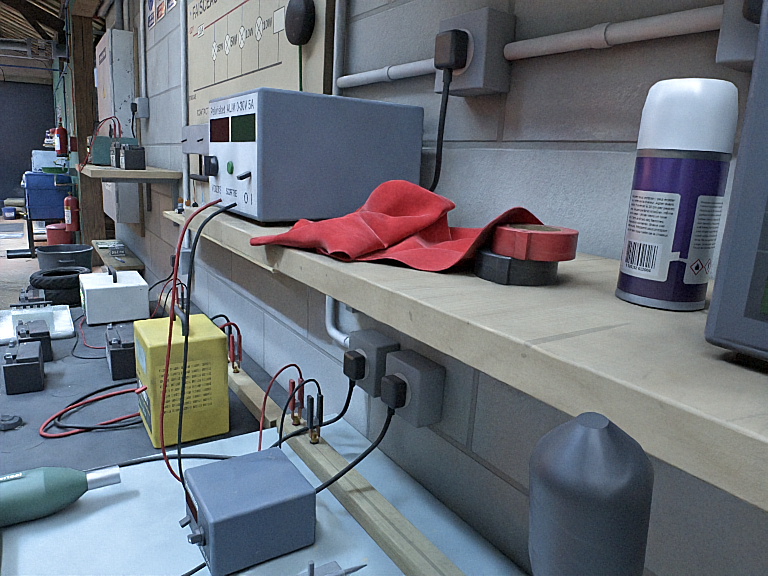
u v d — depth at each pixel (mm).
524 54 561
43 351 1299
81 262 4365
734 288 224
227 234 610
